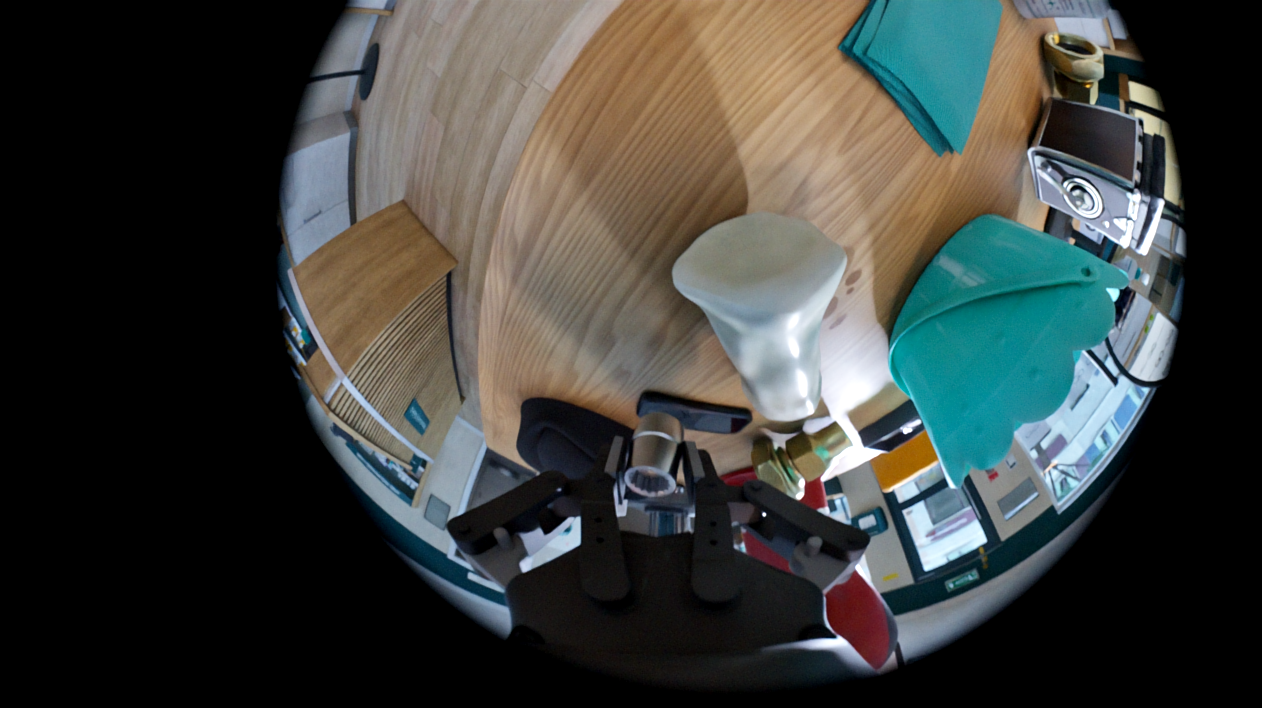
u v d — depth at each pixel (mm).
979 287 94
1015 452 888
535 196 101
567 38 564
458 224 772
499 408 188
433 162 620
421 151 575
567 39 566
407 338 489
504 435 229
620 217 111
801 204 117
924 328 129
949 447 81
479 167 695
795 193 114
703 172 107
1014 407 51
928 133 102
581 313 133
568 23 538
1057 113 71
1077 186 66
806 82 93
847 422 232
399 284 473
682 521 283
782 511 60
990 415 62
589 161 99
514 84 594
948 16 61
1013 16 57
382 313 337
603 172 102
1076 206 72
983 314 90
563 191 103
